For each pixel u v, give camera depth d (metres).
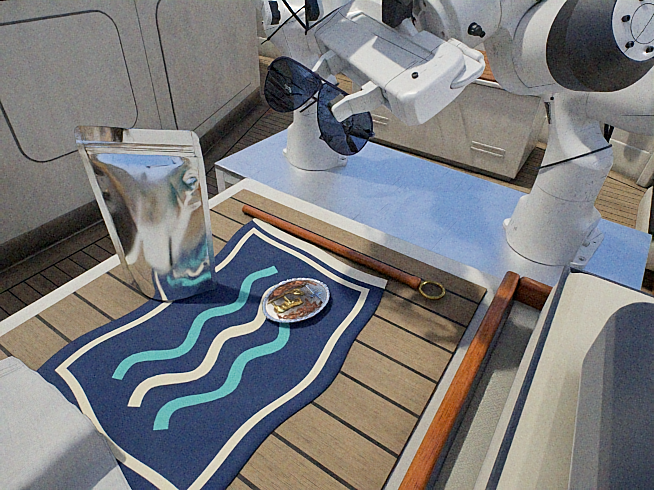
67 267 1.520
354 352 0.533
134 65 1.615
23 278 1.467
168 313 0.572
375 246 0.703
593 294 0.456
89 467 0.409
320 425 0.456
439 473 0.421
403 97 0.373
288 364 0.515
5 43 1.251
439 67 0.375
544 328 0.428
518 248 0.882
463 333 0.564
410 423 0.462
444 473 0.421
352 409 0.472
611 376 0.279
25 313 0.572
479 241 0.911
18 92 1.323
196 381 0.493
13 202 1.433
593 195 0.780
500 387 0.500
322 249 0.692
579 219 0.807
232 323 0.563
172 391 0.482
